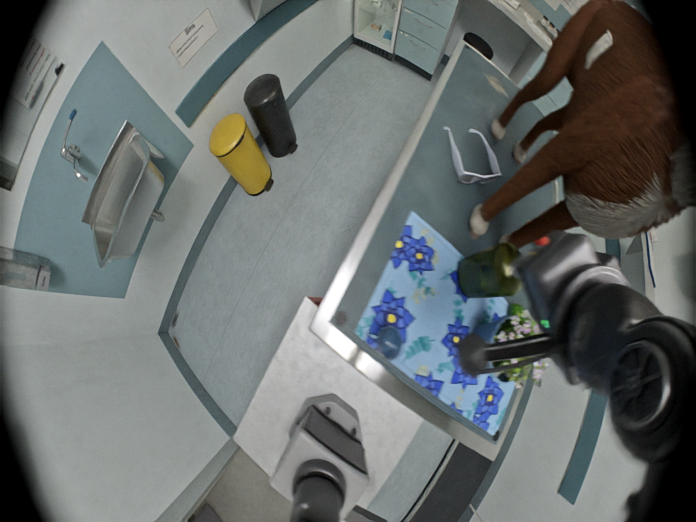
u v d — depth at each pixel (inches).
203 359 43.51
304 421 13.99
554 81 6.53
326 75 58.96
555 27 20.83
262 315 45.69
